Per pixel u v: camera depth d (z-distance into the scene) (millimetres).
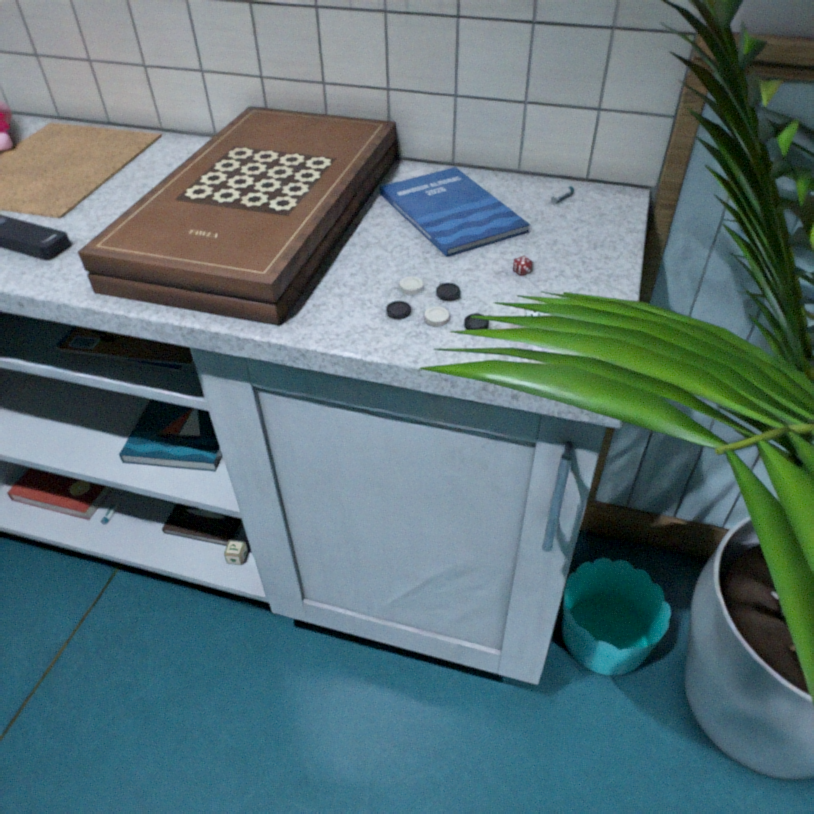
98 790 1171
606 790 1162
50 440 1257
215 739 1228
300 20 969
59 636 1372
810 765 1046
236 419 918
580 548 1505
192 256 770
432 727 1239
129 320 796
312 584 1186
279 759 1203
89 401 1330
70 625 1389
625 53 882
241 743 1223
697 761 1193
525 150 1004
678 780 1172
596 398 341
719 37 553
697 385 366
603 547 1506
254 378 851
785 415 380
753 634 1035
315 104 1047
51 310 824
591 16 865
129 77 1104
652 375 366
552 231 909
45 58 1124
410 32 938
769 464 324
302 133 1002
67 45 1097
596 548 1505
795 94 857
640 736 1223
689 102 892
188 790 1169
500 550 963
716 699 1096
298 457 949
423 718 1250
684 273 1060
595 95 926
